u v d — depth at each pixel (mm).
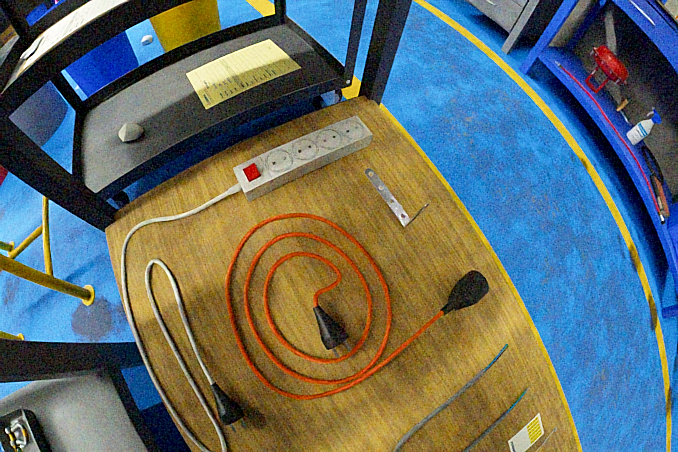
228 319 370
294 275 401
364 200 452
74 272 561
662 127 664
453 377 358
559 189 786
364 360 364
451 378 357
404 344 361
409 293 402
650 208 644
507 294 410
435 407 340
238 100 628
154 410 470
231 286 387
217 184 444
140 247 394
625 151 717
